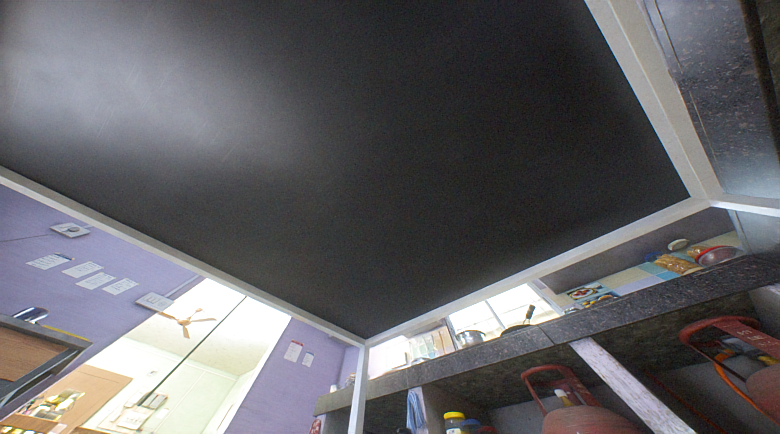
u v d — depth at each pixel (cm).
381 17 36.9
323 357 222.4
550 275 141.7
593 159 48.3
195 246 64.9
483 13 36.3
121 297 151.9
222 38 39.0
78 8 37.4
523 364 94.2
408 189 53.3
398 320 81.2
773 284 61.4
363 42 38.7
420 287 71.5
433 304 75.8
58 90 44.1
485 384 104.9
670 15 38.4
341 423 123.9
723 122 45.3
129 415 348.0
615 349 86.2
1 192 151.0
